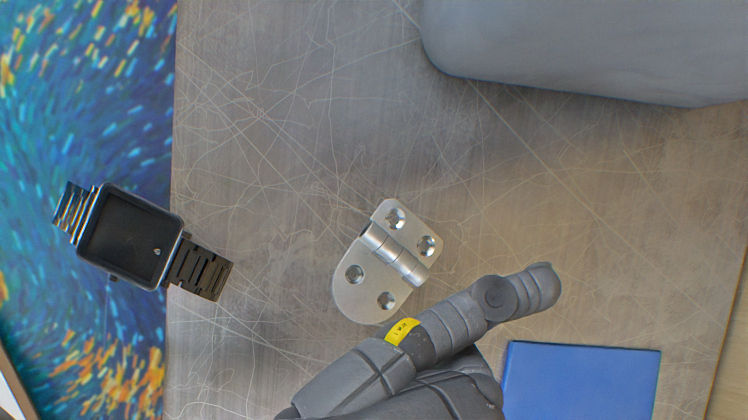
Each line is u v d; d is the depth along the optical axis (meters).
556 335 0.356
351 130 0.313
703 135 0.338
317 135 0.311
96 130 0.296
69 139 0.295
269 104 0.305
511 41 0.247
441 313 0.179
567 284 0.349
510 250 0.340
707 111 0.335
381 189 0.322
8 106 0.288
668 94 0.303
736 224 0.354
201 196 0.311
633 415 0.368
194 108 0.301
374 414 0.161
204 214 0.313
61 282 0.311
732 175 0.346
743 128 0.340
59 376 0.322
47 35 0.283
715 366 0.375
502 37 0.245
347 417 0.161
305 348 0.338
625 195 0.341
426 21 0.292
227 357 0.333
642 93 0.306
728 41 0.224
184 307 0.324
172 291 0.321
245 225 0.317
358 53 0.304
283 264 0.325
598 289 0.352
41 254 0.306
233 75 0.299
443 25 0.274
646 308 0.359
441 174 0.324
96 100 0.293
